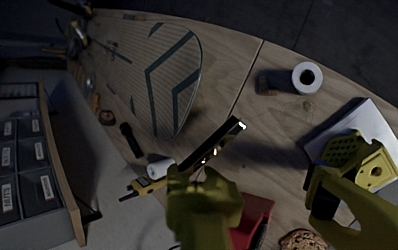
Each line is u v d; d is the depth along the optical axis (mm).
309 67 189
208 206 126
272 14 1005
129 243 386
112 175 576
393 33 543
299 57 253
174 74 358
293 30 939
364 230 83
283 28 978
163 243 425
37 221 211
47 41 2029
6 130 317
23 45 1494
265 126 309
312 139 247
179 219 129
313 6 818
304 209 268
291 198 284
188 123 430
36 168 291
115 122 684
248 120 330
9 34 1712
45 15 2148
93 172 547
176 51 354
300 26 903
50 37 2383
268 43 284
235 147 355
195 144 423
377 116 169
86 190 471
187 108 309
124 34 495
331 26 777
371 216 81
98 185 510
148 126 446
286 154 288
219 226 84
